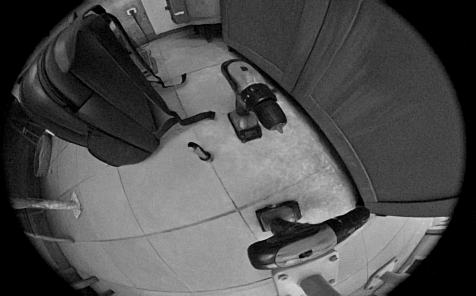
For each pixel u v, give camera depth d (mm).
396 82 93
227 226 336
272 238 157
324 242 116
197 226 337
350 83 187
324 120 317
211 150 411
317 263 244
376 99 152
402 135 126
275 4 152
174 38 732
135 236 318
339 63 178
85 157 419
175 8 329
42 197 316
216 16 421
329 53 175
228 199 363
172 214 349
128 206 354
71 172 395
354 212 146
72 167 404
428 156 72
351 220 133
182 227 336
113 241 299
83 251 239
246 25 308
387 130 157
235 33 396
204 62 562
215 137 424
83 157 420
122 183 382
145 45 746
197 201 363
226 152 408
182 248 310
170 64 577
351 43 118
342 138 285
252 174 384
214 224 339
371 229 283
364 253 242
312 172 379
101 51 139
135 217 343
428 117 58
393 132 145
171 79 530
